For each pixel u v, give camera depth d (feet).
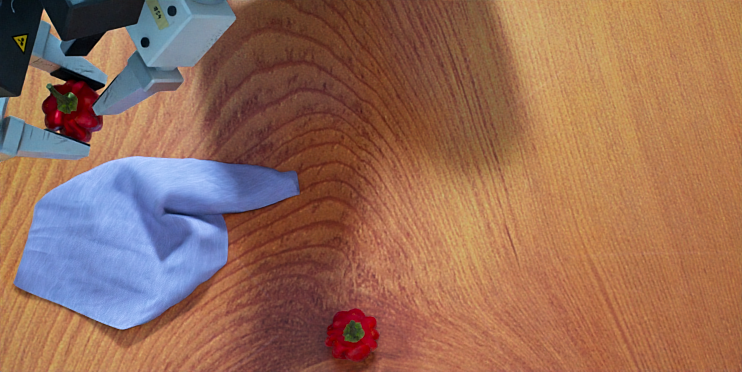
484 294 2.908
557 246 2.955
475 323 2.881
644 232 2.970
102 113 2.380
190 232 2.896
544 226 2.974
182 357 2.845
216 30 2.248
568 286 2.917
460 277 2.923
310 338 2.865
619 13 3.196
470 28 3.176
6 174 3.013
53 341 2.857
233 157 3.035
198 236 2.888
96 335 2.863
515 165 3.033
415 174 3.022
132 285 2.873
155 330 2.869
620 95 3.107
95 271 2.880
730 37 3.172
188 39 2.220
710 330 2.880
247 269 2.927
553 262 2.939
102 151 3.038
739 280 2.926
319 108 3.087
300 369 2.837
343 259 2.938
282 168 3.025
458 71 3.129
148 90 2.274
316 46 3.153
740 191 3.012
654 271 2.933
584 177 3.022
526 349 2.859
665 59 3.147
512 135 3.063
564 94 3.107
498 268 2.933
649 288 2.917
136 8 2.063
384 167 3.028
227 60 3.135
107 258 2.877
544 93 3.108
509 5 3.202
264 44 3.154
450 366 2.843
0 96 2.137
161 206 2.876
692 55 3.152
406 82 3.116
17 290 2.903
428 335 2.870
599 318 2.888
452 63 3.138
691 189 3.013
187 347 2.854
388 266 2.932
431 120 3.077
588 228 2.973
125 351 2.850
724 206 2.997
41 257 2.904
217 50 3.146
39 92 3.097
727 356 2.857
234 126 3.066
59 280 2.904
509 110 3.089
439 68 3.132
